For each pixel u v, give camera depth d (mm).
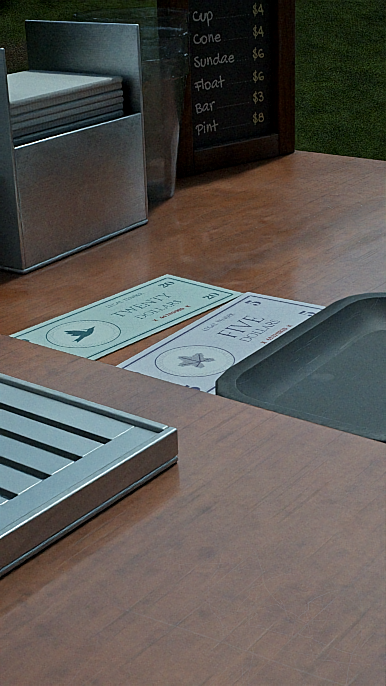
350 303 620
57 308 674
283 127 1045
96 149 776
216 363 584
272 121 1046
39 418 414
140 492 381
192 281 711
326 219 841
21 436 399
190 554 344
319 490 378
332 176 969
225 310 659
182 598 322
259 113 1032
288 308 659
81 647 303
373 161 1018
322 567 335
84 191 774
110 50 809
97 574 335
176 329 635
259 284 704
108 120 798
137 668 294
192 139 978
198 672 291
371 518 360
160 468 392
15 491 360
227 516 364
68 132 749
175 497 377
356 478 385
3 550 333
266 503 371
